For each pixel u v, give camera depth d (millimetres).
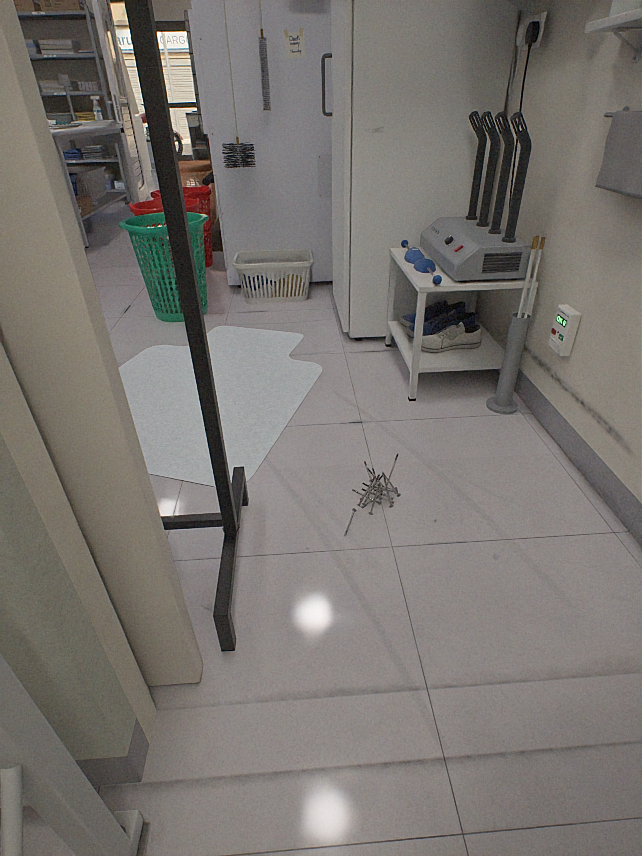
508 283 1635
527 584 1152
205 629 1069
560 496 1405
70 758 557
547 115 1574
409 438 1664
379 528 1313
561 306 1497
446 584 1156
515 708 917
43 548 560
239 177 2718
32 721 487
